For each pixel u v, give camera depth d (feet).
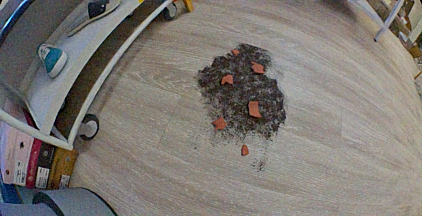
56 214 0.595
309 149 1.434
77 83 1.881
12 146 0.453
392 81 1.824
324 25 2.311
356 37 2.287
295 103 1.643
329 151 1.406
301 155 1.417
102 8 1.161
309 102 1.644
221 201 1.288
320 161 1.373
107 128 1.581
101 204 1.129
